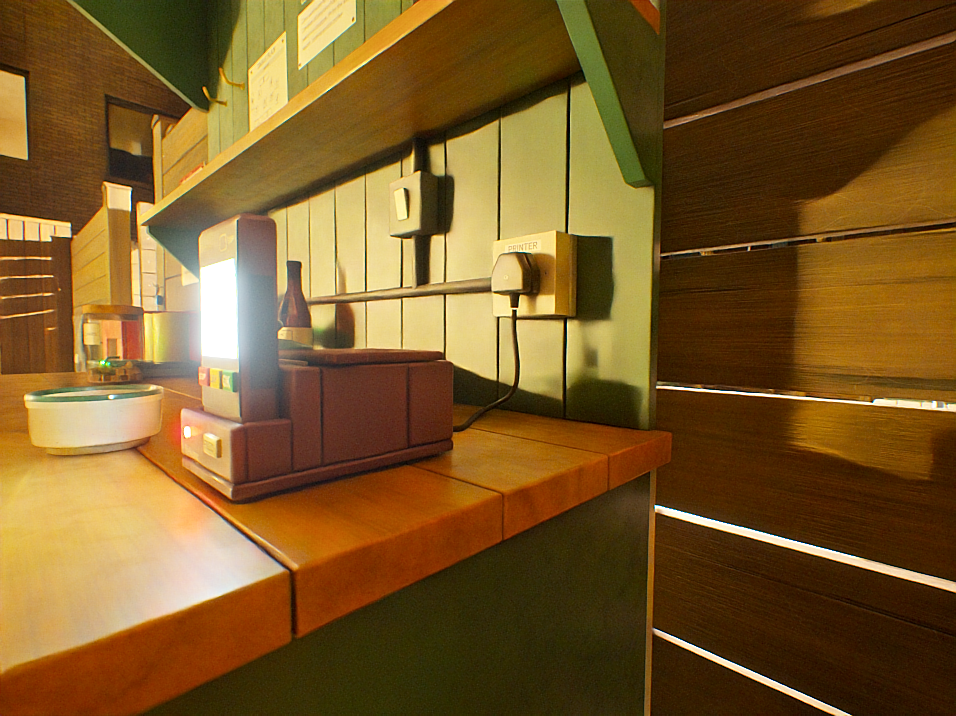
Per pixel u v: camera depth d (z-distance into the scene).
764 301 0.475
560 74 0.508
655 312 0.462
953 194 0.380
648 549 0.469
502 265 0.498
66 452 0.359
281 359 0.318
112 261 2.974
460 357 0.643
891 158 0.405
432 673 0.262
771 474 0.476
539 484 0.304
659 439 0.441
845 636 0.438
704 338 0.516
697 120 0.514
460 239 0.636
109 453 0.365
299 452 0.276
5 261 3.970
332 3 0.843
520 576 0.318
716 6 0.497
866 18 0.414
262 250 0.267
